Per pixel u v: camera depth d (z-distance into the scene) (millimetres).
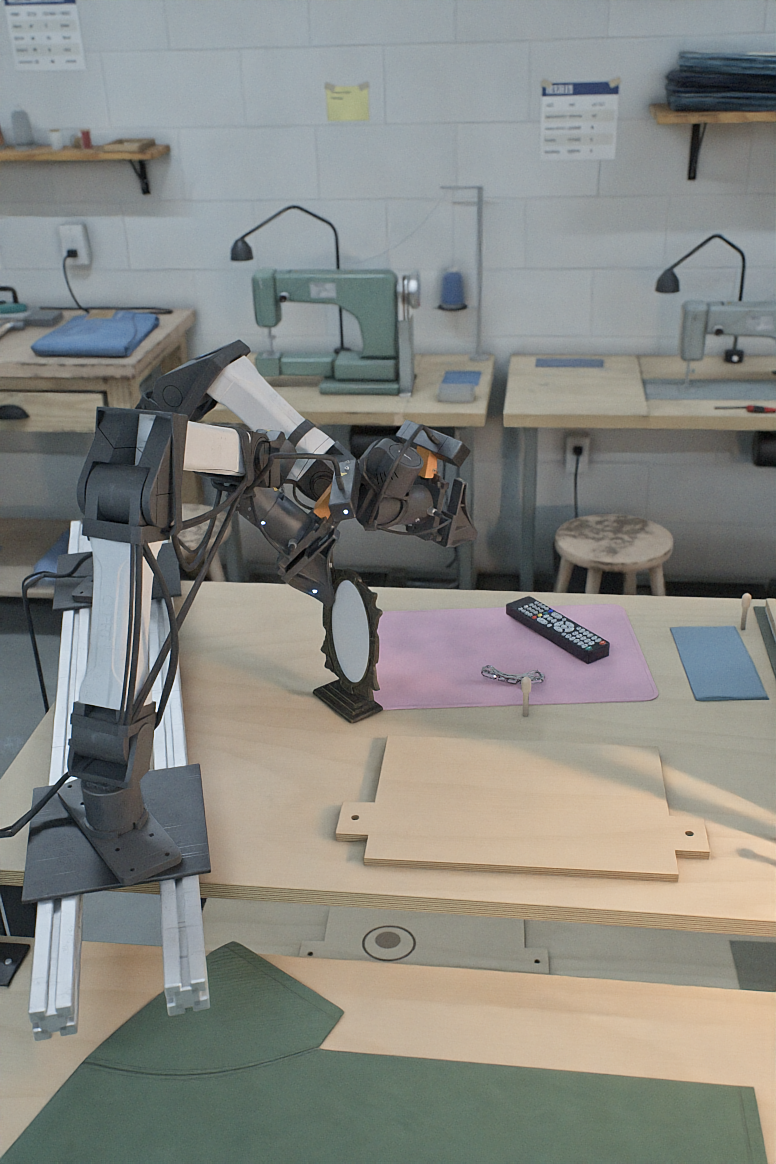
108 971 1289
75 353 3161
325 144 3354
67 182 3500
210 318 3637
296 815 1394
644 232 3355
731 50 3047
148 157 3259
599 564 2873
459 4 3146
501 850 1309
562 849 1307
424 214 3409
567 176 3311
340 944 2006
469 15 3155
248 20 3231
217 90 3325
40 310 3652
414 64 3228
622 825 1341
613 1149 1072
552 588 3815
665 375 3328
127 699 1220
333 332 3608
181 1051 1184
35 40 3325
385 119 3303
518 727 1543
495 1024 1208
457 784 1418
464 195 3370
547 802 1382
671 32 3113
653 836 1323
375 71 3249
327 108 3308
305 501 3889
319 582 1561
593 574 2914
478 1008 1227
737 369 3356
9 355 3208
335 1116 1111
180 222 3511
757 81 2917
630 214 3337
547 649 1716
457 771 1442
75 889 1224
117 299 3648
